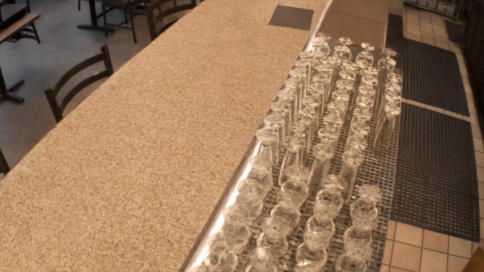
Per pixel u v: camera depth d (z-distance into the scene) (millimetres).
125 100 1629
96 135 1454
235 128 1504
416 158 2970
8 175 1274
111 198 1223
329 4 2862
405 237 2398
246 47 2003
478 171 2867
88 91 3584
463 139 3179
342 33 2264
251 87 1720
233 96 1665
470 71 4174
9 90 3525
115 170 1319
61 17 4975
